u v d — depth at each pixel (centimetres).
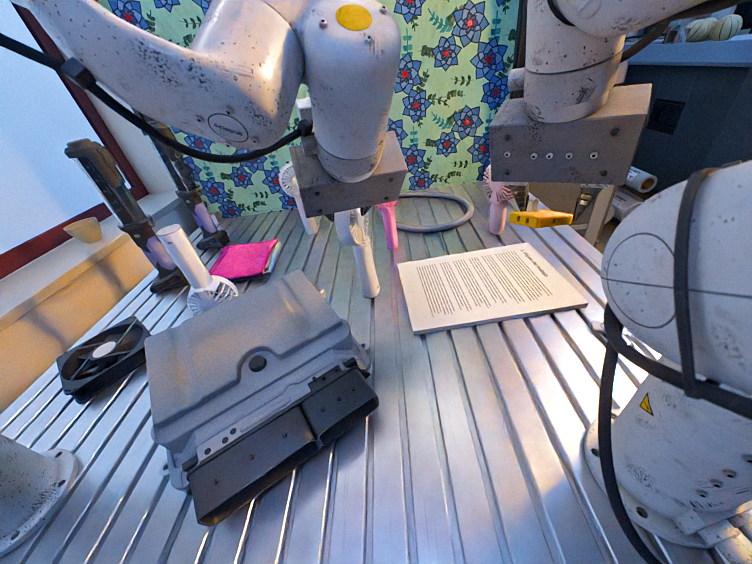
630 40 600.6
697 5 17.7
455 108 86.3
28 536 32.9
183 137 91.0
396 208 91.8
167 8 72.5
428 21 74.3
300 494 32.8
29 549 32.3
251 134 21.1
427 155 94.5
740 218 10.0
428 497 30.7
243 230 96.5
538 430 34.3
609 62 23.2
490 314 48.8
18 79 102.5
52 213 109.3
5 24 100.0
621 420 27.9
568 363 40.6
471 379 41.0
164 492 35.0
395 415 38.5
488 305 50.6
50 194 109.3
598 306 47.9
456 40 76.6
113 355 52.0
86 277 95.3
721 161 176.4
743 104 161.5
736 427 17.9
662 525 25.5
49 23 16.5
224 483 29.9
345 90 21.7
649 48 225.5
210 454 32.3
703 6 17.6
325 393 36.3
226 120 19.9
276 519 31.2
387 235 69.6
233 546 29.8
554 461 31.6
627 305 15.5
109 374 49.7
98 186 57.4
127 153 139.7
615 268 16.0
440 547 27.4
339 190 35.1
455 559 27.5
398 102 85.4
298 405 35.6
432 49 77.8
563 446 32.6
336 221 46.2
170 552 30.2
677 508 24.4
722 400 11.0
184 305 66.6
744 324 10.0
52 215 109.3
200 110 19.4
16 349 76.0
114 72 17.6
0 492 31.5
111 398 47.9
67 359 53.0
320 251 77.1
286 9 20.5
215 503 28.7
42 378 54.3
